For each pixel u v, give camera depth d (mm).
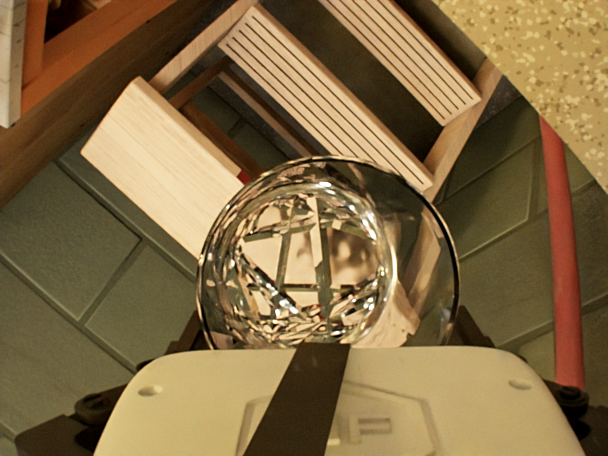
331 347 154
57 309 977
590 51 236
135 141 760
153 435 117
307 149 1266
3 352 885
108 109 1234
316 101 884
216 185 758
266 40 849
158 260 1142
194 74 1434
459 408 123
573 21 231
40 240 1012
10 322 915
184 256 1181
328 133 911
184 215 812
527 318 679
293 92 888
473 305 797
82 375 950
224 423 120
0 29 341
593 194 735
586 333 575
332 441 113
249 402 129
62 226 1050
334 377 133
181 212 810
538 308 674
